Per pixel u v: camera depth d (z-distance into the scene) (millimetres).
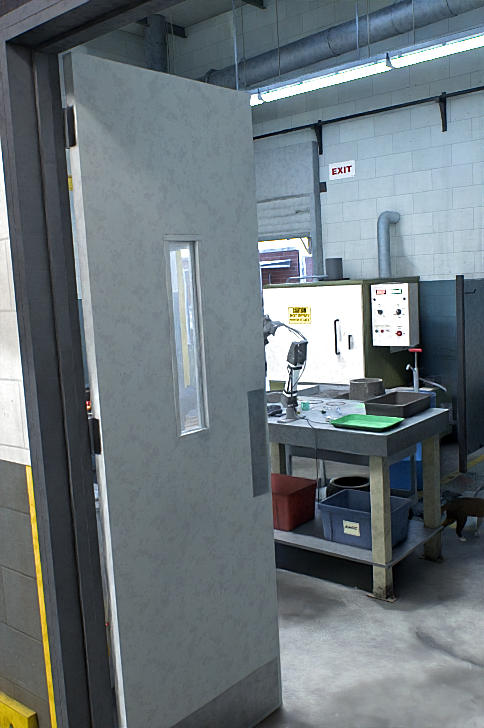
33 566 2132
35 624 2169
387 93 6994
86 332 2086
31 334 1962
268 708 2746
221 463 2491
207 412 2429
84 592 2117
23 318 1975
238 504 2568
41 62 1937
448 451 6638
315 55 6584
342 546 3938
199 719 2459
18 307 1984
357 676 3005
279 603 3723
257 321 2604
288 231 7863
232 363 2513
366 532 3847
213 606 2491
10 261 1997
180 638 2376
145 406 2221
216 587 2498
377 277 7333
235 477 2549
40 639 2162
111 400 2121
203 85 2351
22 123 1915
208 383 2422
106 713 2217
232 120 2461
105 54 8360
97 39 8262
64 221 2031
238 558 2580
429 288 6980
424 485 4125
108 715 2224
